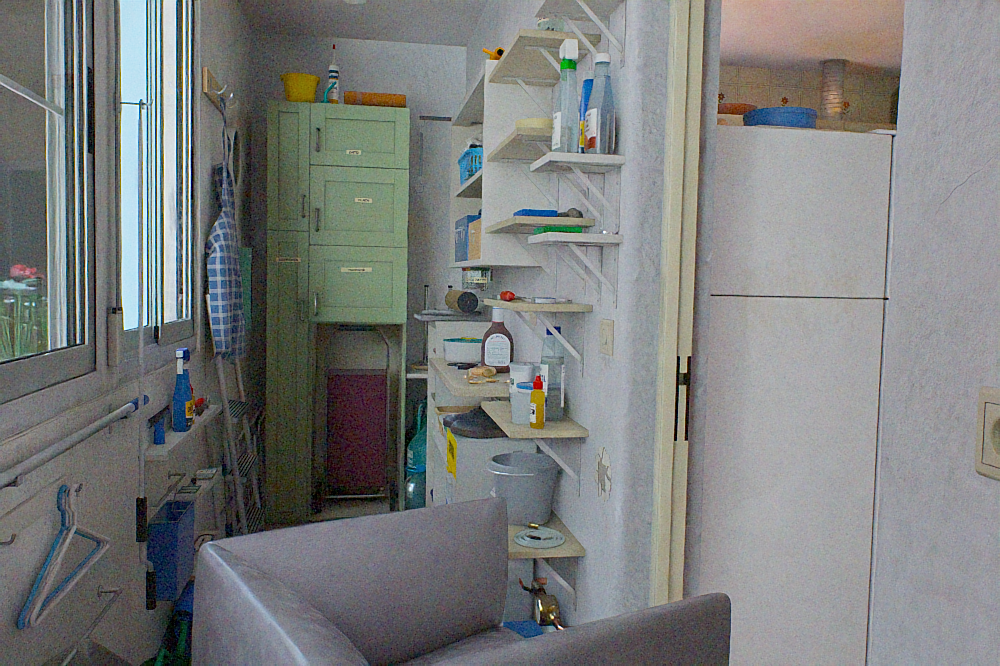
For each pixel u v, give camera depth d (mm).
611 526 1810
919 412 822
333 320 3956
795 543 2083
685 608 1254
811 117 2167
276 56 4262
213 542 1505
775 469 2061
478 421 2512
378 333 4417
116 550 1956
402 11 3859
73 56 1702
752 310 2024
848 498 2101
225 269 3026
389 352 4096
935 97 805
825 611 2110
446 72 4415
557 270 2333
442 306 4491
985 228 739
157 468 2348
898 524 852
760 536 2066
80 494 1576
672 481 1754
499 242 2421
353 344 4398
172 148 2606
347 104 3952
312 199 3903
